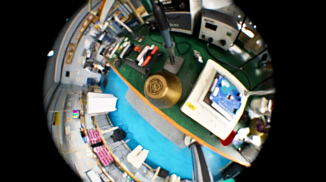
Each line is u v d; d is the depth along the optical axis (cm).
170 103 13.8
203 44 18.0
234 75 12.2
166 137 92.6
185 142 75.0
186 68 20.7
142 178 39.7
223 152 9.0
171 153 83.7
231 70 12.8
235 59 11.3
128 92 137.1
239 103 6.8
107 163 37.8
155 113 105.6
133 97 129.0
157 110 23.4
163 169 77.3
